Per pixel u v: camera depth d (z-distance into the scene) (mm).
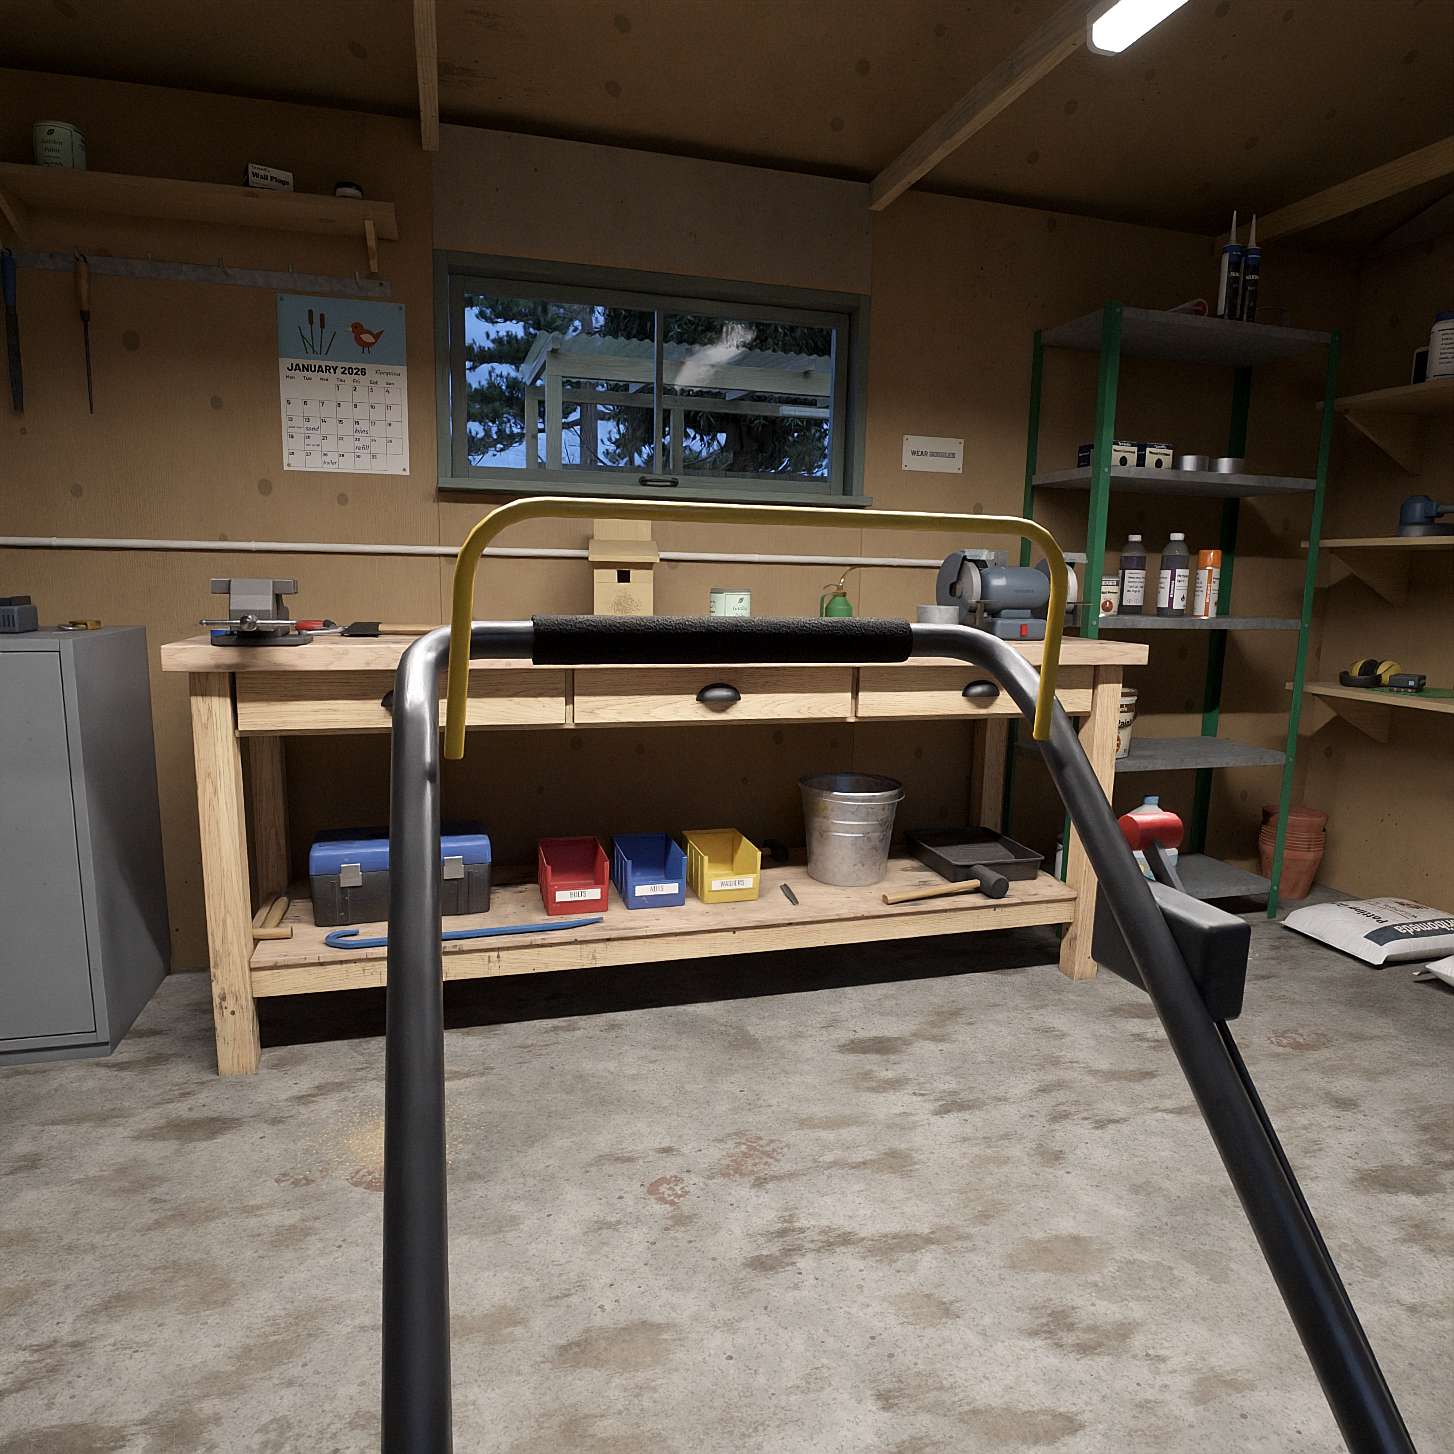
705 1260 1452
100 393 2214
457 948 2054
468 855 2205
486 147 2358
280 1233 1486
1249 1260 1466
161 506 2287
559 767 2660
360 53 2171
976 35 2233
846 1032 2201
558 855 2447
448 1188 1609
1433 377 2570
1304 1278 432
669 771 2751
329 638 2006
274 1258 1430
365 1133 1761
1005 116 2495
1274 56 2337
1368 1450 397
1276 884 2990
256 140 2218
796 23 2171
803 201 2597
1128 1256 1474
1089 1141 1782
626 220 2478
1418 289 2958
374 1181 1622
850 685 2207
